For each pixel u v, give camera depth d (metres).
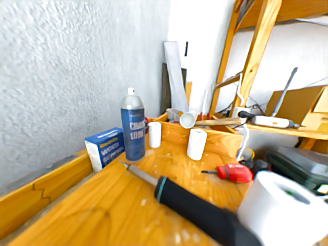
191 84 0.910
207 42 0.779
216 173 0.169
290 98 0.456
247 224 0.098
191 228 0.101
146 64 0.530
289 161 0.547
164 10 0.682
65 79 0.201
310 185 0.448
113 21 0.294
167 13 0.747
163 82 0.811
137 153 0.191
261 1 0.464
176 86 0.741
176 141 0.284
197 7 0.740
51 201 0.150
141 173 0.142
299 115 0.408
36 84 0.165
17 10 0.139
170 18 0.826
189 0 0.747
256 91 0.747
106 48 0.285
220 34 0.732
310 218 0.062
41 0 0.157
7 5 0.131
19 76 0.148
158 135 0.247
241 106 0.420
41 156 0.181
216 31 0.737
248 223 0.097
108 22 0.278
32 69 0.159
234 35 0.685
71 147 0.228
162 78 0.804
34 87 0.164
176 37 0.857
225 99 0.848
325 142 0.639
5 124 0.141
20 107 0.152
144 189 0.140
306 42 0.586
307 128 0.394
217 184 0.156
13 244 0.083
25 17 0.146
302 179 0.470
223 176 0.159
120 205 0.118
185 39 0.835
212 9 0.709
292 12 0.509
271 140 0.803
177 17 0.810
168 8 0.752
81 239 0.089
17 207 0.118
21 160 0.160
